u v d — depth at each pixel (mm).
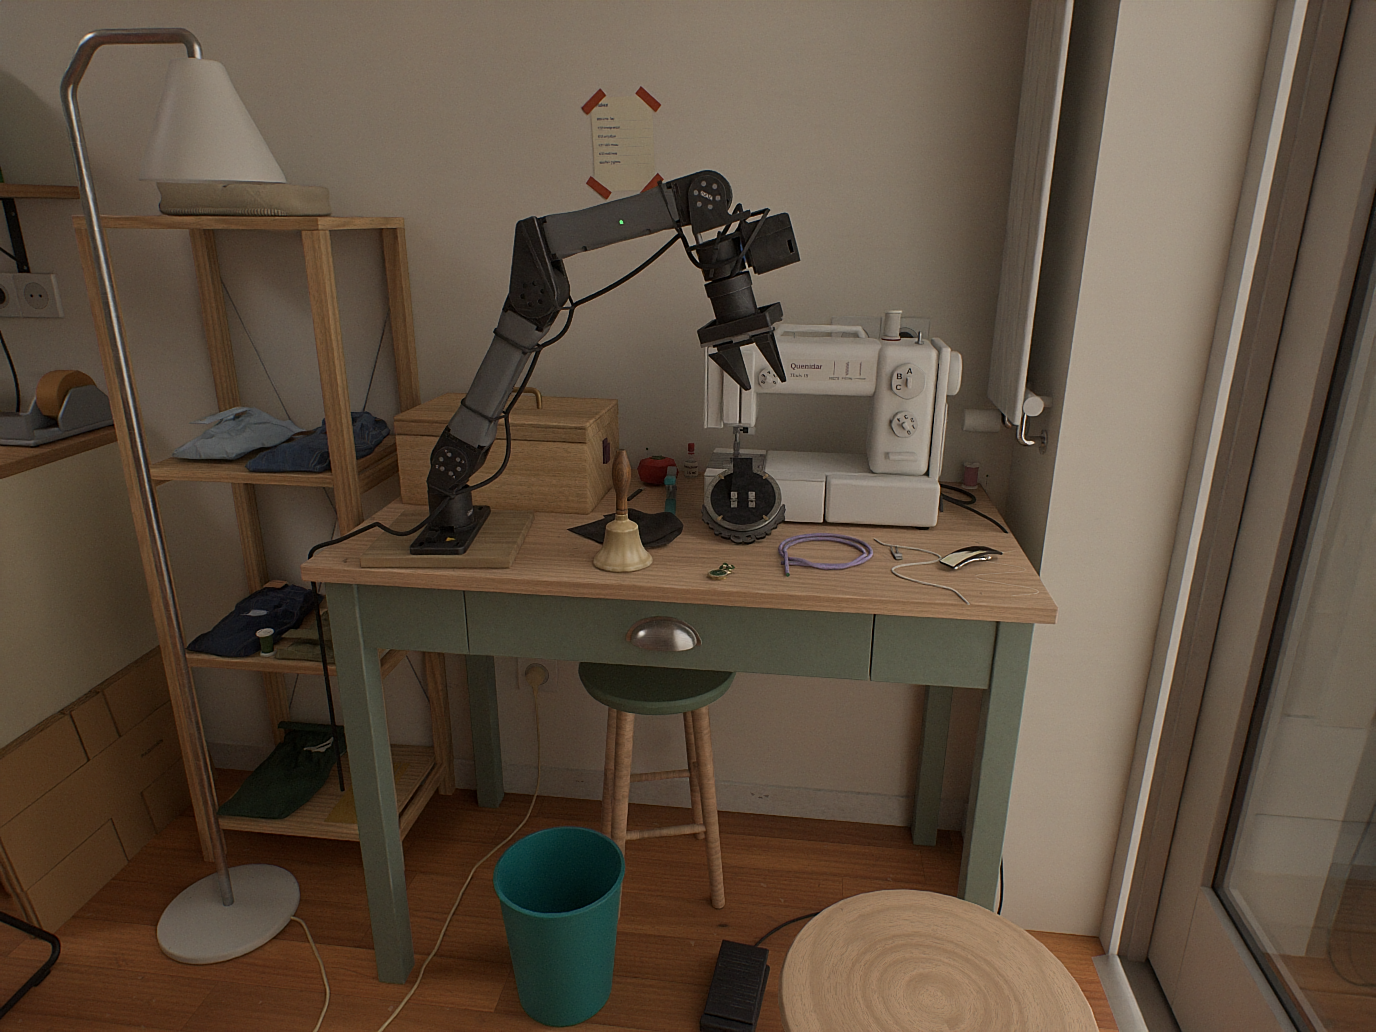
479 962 1512
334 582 1218
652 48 1458
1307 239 1122
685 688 1480
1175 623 1325
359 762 1333
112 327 1265
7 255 1679
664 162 1511
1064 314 1311
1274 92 1102
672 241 1166
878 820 1857
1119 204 1201
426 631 1253
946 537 1337
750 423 1376
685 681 1502
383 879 1400
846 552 1275
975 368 1555
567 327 1234
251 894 1622
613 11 1447
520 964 1364
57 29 1566
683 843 1801
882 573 1201
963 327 1535
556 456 1402
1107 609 1383
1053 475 1329
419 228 1598
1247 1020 1179
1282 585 1172
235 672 1955
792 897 1661
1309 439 1112
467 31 1484
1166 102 1157
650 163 1513
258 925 1557
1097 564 1362
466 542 1227
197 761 1494
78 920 1595
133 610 1823
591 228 1122
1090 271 1232
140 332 1729
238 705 1983
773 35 1430
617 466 1182
